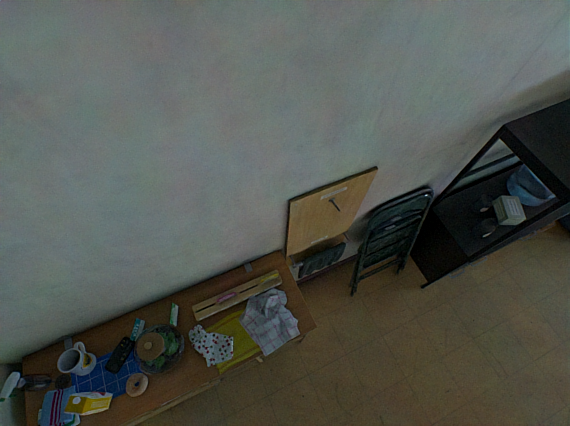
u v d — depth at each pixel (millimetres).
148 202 821
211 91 617
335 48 661
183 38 509
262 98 690
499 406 2093
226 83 617
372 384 2128
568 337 2313
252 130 762
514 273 2528
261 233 1312
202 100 626
